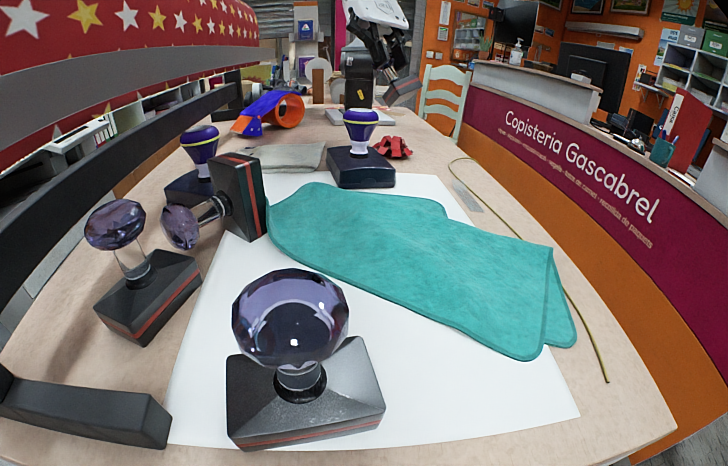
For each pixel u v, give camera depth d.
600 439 0.136
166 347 0.187
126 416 0.122
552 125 1.138
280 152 0.441
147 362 0.178
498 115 1.595
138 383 0.167
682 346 0.596
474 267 0.238
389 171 0.336
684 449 0.793
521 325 0.196
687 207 0.544
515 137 1.470
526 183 1.449
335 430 0.138
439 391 0.167
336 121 0.582
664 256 0.665
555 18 2.238
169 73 0.157
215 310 0.211
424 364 0.181
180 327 0.199
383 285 0.226
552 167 1.210
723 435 0.767
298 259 0.245
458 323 0.196
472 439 0.146
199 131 0.263
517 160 1.496
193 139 0.263
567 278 0.243
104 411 0.122
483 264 0.243
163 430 0.139
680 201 0.567
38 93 0.065
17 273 0.138
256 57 0.390
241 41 0.389
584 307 0.216
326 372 0.144
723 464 0.666
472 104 1.894
